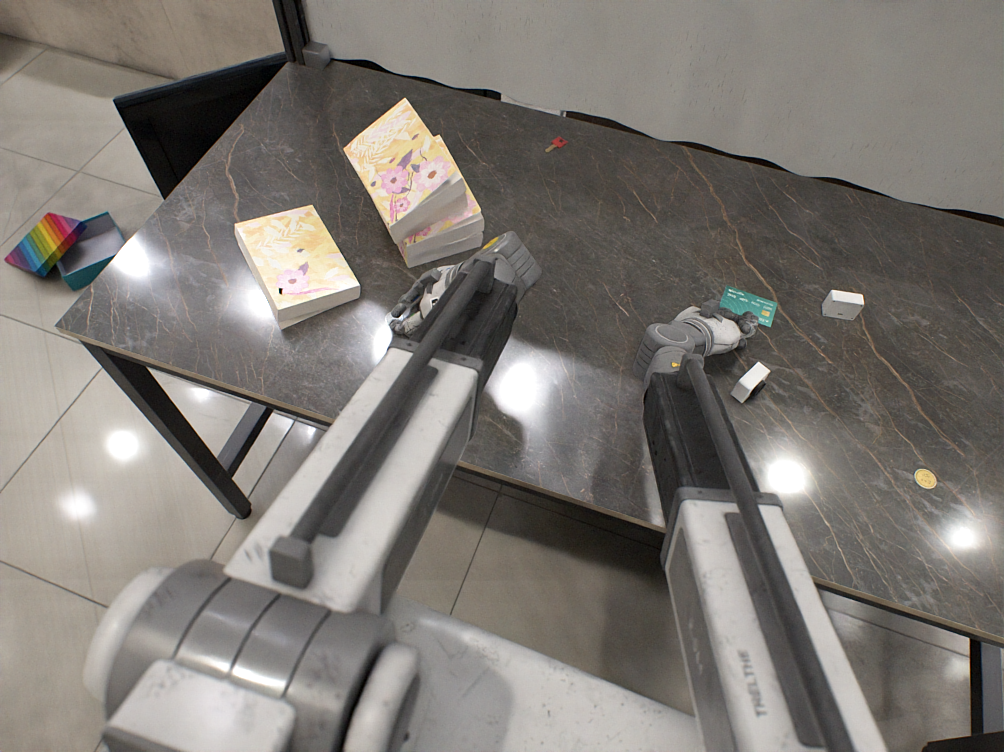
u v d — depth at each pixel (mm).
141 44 2553
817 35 1077
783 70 1135
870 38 1038
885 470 942
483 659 527
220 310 1046
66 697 1479
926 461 952
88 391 1892
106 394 1889
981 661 1382
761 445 956
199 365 991
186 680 346
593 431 958
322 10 1318
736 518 542
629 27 1170
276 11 1299
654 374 755
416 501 482
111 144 2438
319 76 1369
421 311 925
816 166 1243
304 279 1037
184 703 337
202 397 1895
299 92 1339
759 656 434
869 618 1638
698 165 1268
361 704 354
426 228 1065
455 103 1338
